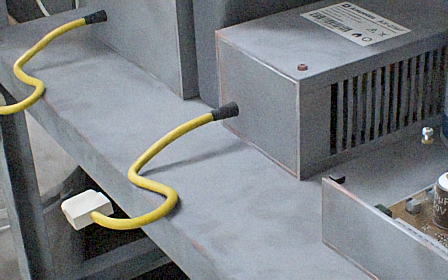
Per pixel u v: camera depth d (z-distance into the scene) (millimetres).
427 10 541
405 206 452
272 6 548
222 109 528
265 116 506
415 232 395
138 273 827
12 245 1027
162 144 513
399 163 509
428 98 529
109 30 664
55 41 690
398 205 457
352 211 414
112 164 523
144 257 1088
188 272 470
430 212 450
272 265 432
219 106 552
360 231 413
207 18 541
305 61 483
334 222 430
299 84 466
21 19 1997
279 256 438
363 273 423
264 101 502
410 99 520
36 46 641
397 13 539
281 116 491
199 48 562
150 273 832
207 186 497
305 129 482
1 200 1272
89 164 559
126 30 636
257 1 541
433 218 440
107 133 556
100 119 572
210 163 518
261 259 436
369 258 414
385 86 503
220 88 544
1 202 1273
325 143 495
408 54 503
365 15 537
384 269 407
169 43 580
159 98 595
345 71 480
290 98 477
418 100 524
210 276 446
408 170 502
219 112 527
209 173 509
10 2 2033
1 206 1275
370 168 505
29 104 593
